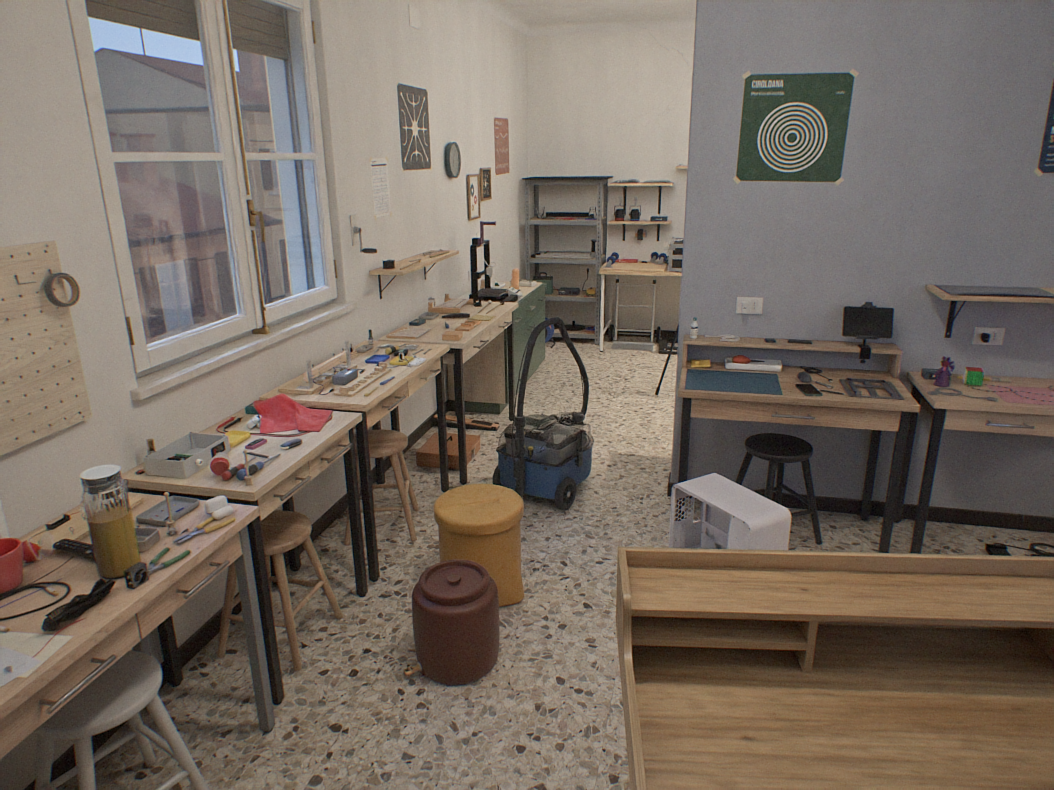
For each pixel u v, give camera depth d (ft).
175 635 8.012
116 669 6.199
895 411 9.680
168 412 7.986
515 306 15.233
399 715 7.659
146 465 7.325
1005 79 9.615
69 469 6.774
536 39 21.550
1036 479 11.022
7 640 4.946
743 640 4.544
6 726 4.521
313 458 8.181
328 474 11.560
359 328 12.285
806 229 10.734
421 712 7.697
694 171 10.860
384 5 12.448
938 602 4.544
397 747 7.245
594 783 6.805
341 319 11.656
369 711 7.720
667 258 21.641
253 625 7.035
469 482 13.110
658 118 21.405
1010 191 9.980
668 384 18.563
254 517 6.755
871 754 3.948
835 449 11.605
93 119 6.903
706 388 10.257
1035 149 9.768
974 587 4.696
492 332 14.053
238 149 8.964
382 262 12.994
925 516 10.220
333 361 10.225
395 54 12.986
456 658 7.914
